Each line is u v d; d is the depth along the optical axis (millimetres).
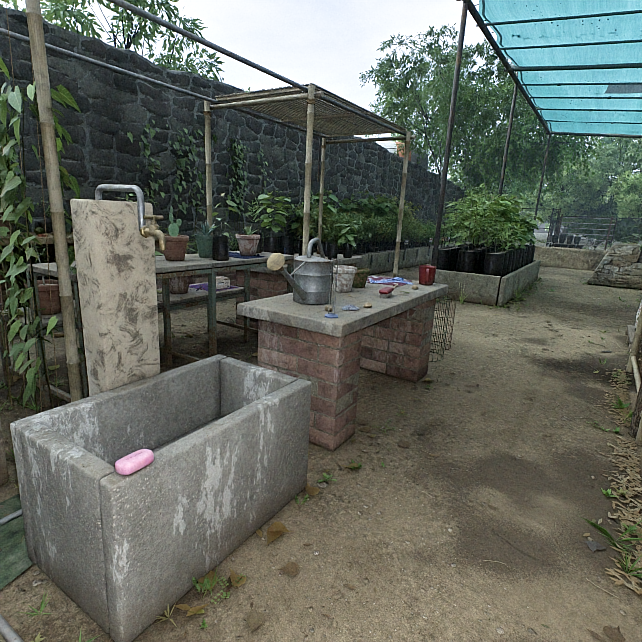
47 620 1143
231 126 5874
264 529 1490
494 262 5544
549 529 1562
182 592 1206
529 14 4950
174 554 1153
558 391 2840
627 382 3034
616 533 1564
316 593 1251
